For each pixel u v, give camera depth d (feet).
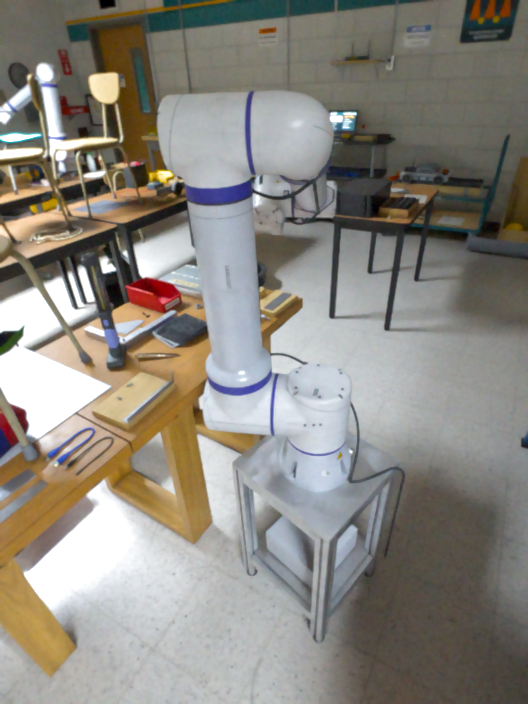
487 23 11.885
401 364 8.116
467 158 13.818
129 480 5.782
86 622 4.419
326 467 3.379
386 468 3.634
